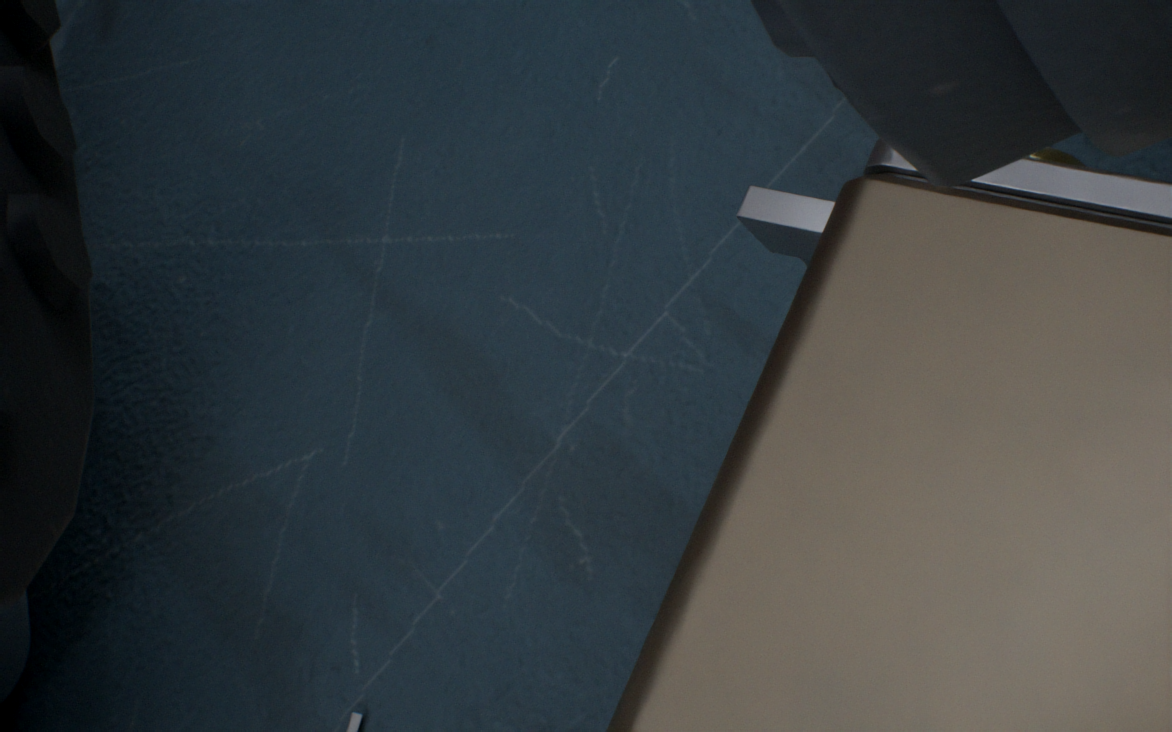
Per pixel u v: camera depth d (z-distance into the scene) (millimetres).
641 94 189
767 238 156
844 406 135
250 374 194
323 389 191
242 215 200
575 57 192
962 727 126
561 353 183
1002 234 135
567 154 189
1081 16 58
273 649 184
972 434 132
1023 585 128
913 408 134
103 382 199
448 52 197
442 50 198
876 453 134
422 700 178
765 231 155
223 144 203
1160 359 129
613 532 176
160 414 196
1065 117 64
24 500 77
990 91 61
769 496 135
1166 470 127
